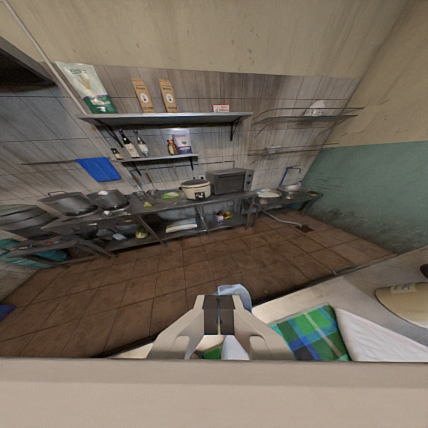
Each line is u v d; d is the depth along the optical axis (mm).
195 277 1106
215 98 885
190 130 994
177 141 958
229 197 1138
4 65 591
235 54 758
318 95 1041
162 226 1646
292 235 1538
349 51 884
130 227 1667
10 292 1104
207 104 899
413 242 1070
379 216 1212
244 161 1343
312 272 1065
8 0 498
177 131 915
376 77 968
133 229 1631
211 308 61
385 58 906
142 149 925
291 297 292
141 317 855
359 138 1162
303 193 1484
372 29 829
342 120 1229
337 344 217
